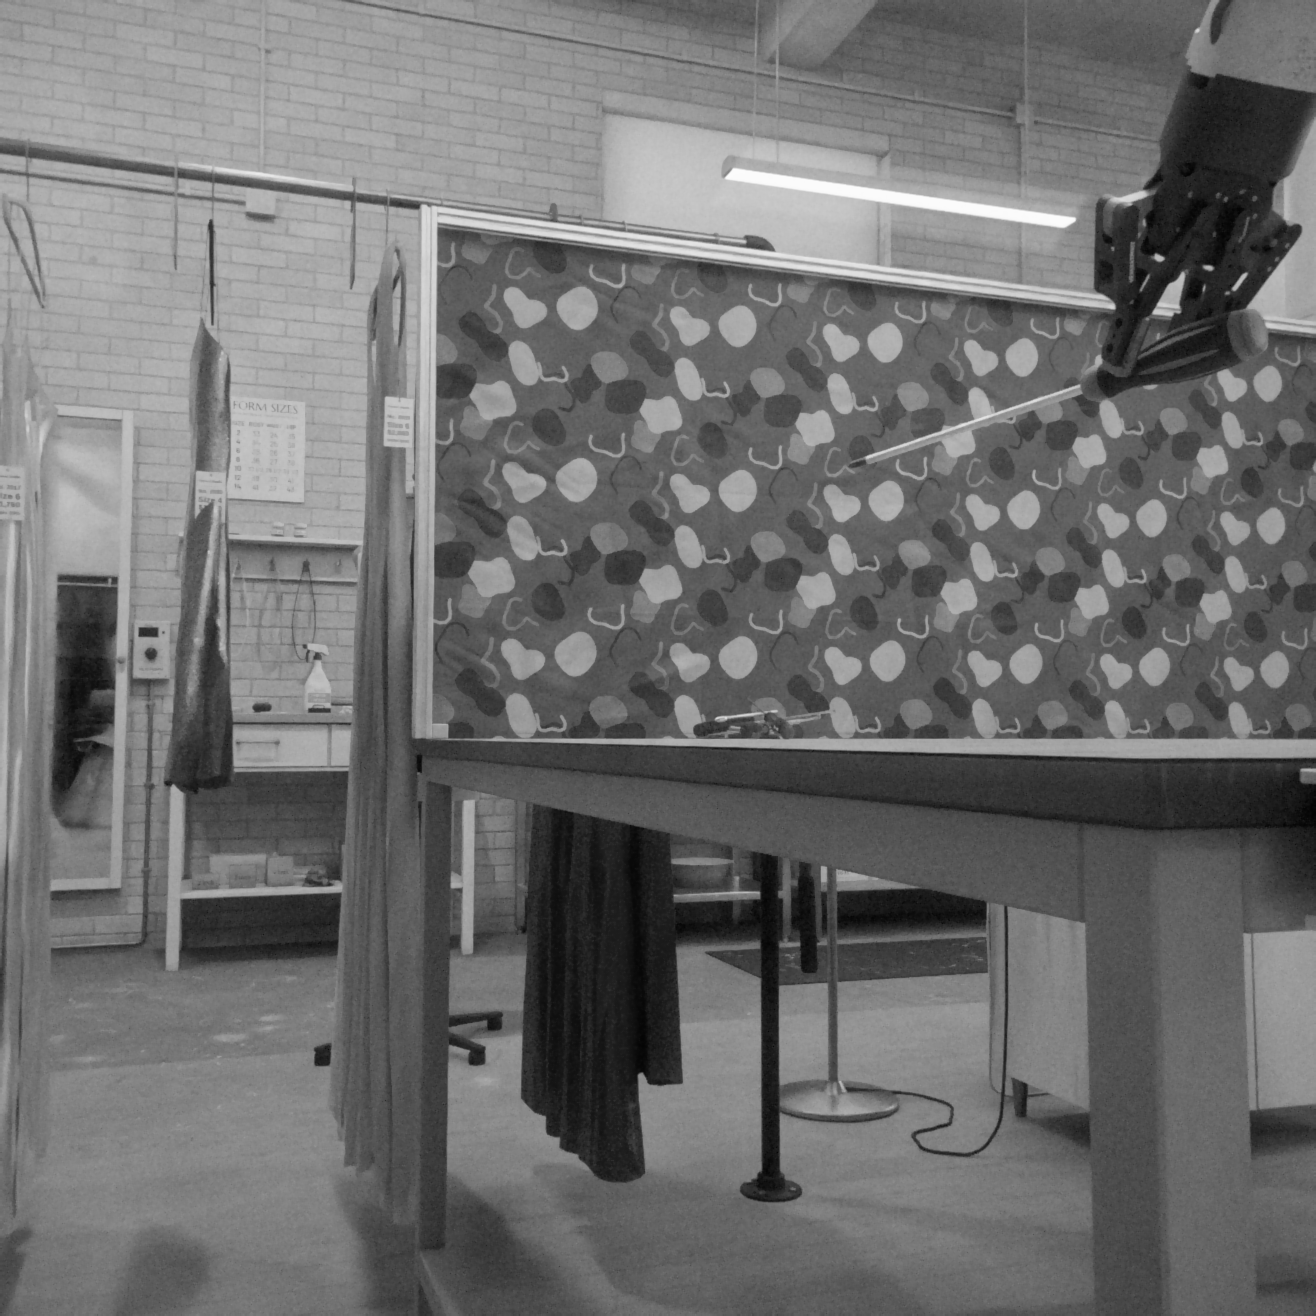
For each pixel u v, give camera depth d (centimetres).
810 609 175.8
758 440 174.7
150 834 489.9
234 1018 370.6
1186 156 73.1
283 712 478.4
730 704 171.2
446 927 153.3
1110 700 190.8
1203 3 605.9
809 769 53.9
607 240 167.1
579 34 562.4
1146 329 78.7
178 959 445.9
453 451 161.0
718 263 173.6
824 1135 263.0
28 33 492.7
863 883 521.8
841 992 407.8
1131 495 194.1
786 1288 190.9
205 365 197.1
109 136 499.5
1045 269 631.7
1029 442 188.8
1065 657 188.7
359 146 529.5
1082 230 639.8
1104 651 191.0
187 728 182.1
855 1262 200.3
